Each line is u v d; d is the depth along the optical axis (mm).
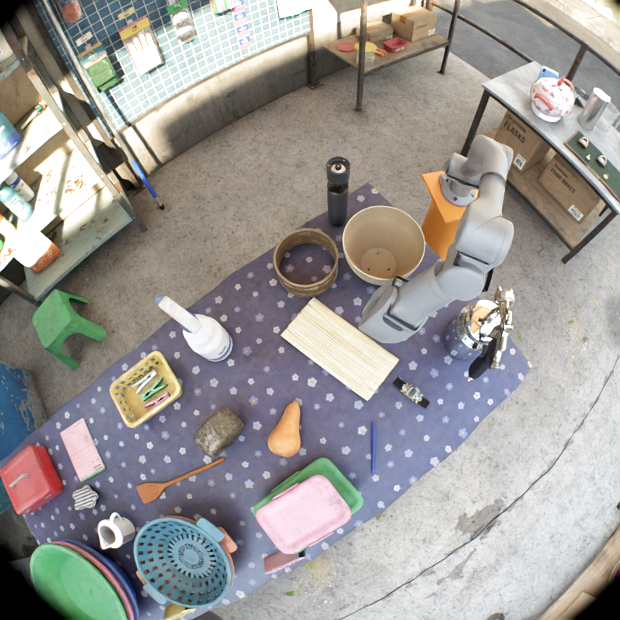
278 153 2009
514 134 1632
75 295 1633
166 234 1845
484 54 2423
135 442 759
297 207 1868
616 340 1536
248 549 667
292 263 912
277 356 830
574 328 1579
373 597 1179
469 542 1249
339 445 754
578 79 2386
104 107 1397
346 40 1967
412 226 826
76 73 1141
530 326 1597
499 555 1205
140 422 726
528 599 1078
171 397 747
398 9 2043
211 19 1383
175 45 1388
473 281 486
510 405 1469
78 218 1734
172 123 1823
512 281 1685
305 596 1192
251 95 2033
